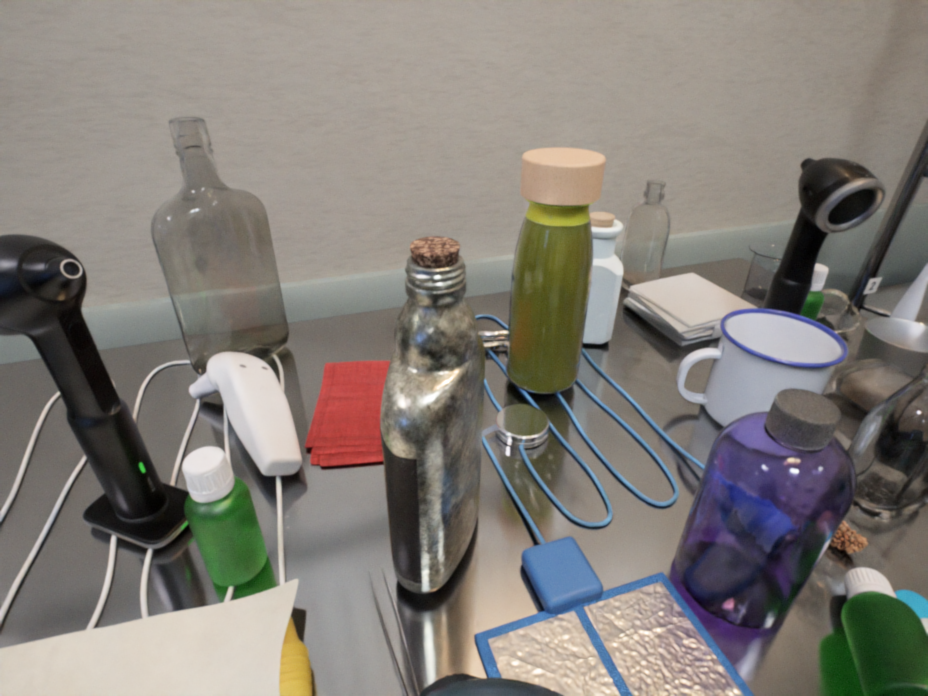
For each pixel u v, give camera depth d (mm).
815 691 258
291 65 508
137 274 559
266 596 289
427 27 529
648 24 599
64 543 329
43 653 268
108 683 258
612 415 437
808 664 269
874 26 695
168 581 307
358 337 547
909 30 716
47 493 364
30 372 489
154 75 479
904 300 504
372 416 429
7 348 535
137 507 322
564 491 367
